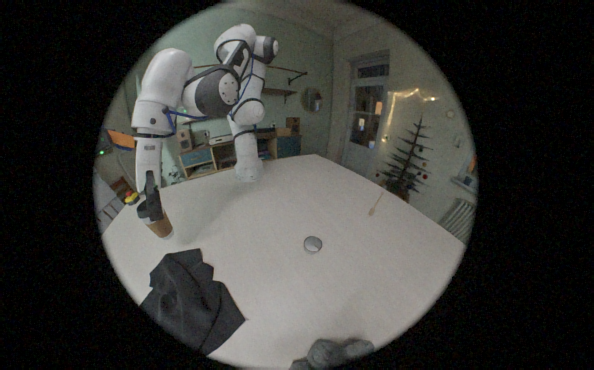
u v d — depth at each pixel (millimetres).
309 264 222
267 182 549
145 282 89
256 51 244
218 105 159
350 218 343
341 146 2321
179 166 1323
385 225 292
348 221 332
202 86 118
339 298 141
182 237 244
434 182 715
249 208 391
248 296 151
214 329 75
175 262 162
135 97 464
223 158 1665
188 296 98
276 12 566
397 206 366
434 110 493
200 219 322
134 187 702
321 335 81
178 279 120
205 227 296
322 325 98
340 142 2243
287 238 290
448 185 534
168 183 1312
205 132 1292
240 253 241
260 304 139
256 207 397
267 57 275
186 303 85
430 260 129
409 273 133
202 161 1160
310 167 713
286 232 308
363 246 244
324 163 784
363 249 236
